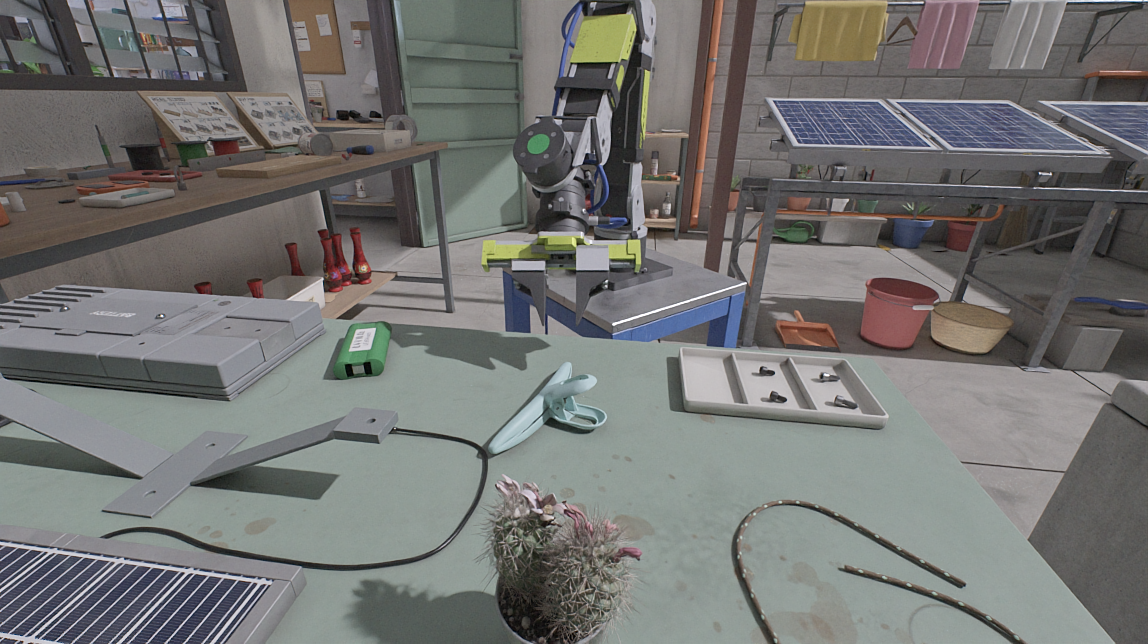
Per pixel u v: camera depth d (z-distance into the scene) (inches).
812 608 12.38
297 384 21.61
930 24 123.30
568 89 24.79
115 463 16.08
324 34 155.38
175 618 11.32
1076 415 70.35
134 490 15.60
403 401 20.51
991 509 15.45
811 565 13.52
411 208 139.31
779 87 144.56
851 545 14.14
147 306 24.46
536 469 16.87
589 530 8.85
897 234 149.73
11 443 17.78
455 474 16.60
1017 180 146.03
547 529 9.63
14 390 16.57
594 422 19.34
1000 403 72.92
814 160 74.75
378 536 14.23
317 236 97.76
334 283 88.27
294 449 14.59
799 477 16.66
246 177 49.18
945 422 68.45
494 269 126.36
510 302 37.23
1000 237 153.12
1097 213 71.84
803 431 18.97
